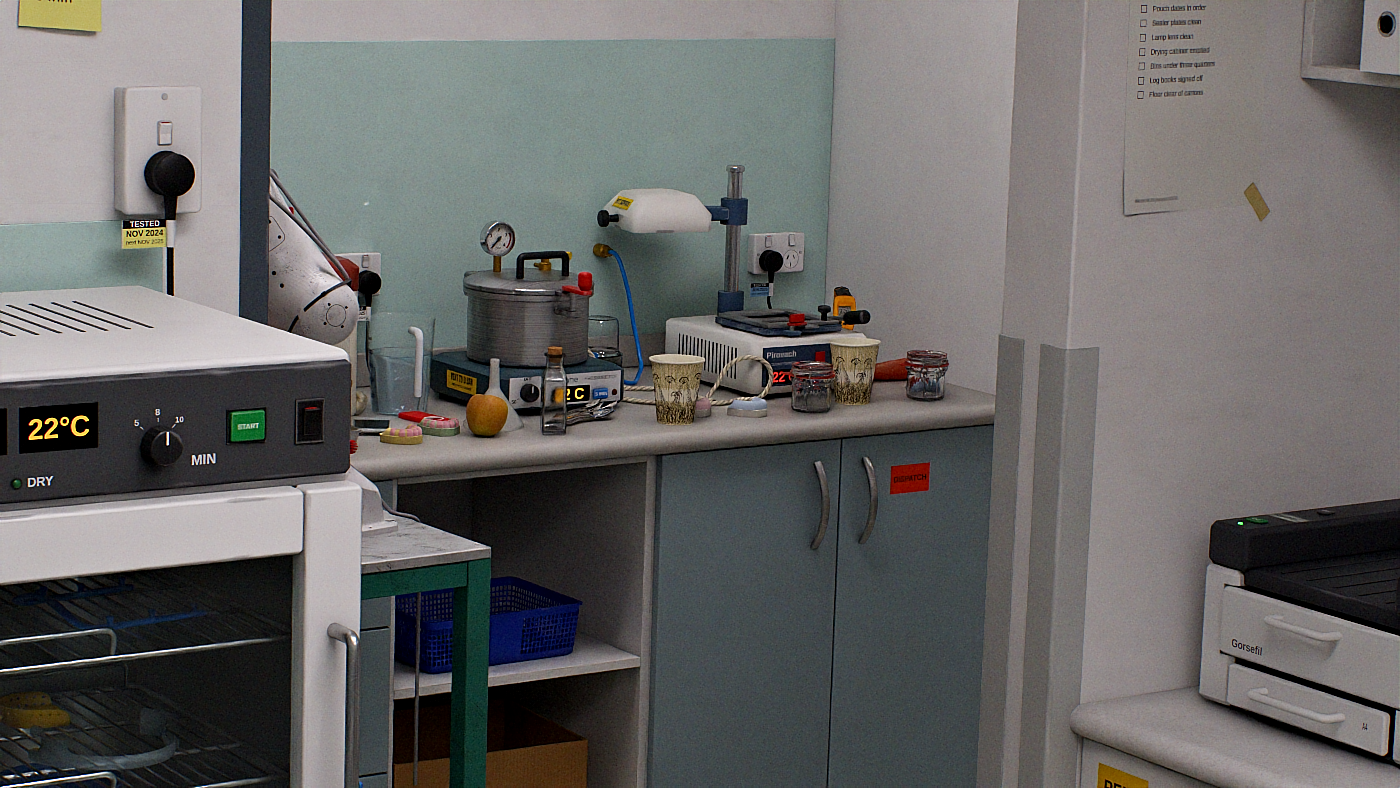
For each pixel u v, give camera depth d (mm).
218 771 2623
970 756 5815
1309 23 3725
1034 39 3623
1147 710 3687
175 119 2926
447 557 4556
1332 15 3734
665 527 5356
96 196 2927
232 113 2989
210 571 2750
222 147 2989
